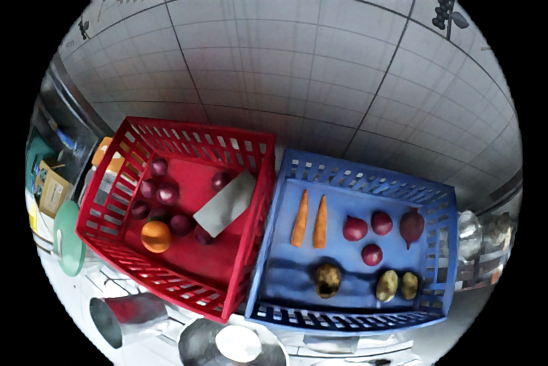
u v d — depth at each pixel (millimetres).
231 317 332
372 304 366
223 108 443
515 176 210
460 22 104
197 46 289
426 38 172
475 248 340
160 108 486
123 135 403
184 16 230
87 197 305
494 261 333
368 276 400
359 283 394
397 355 281
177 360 379
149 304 323
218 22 241
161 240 375
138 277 246
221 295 355
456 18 104
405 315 322
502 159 261
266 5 207
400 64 232
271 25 237
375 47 225
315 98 356
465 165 369
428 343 224
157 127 412
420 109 292
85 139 613
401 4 145
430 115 293
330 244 443
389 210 475
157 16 224
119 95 450
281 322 259
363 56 246
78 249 288
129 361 309
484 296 140
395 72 249
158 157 513
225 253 436
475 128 256
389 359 280
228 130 367
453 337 140
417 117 312
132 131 437
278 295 391
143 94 436
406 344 379
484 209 392
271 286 401
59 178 444
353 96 325
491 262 338
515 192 227
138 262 351
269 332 305
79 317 334
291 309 358
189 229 440
